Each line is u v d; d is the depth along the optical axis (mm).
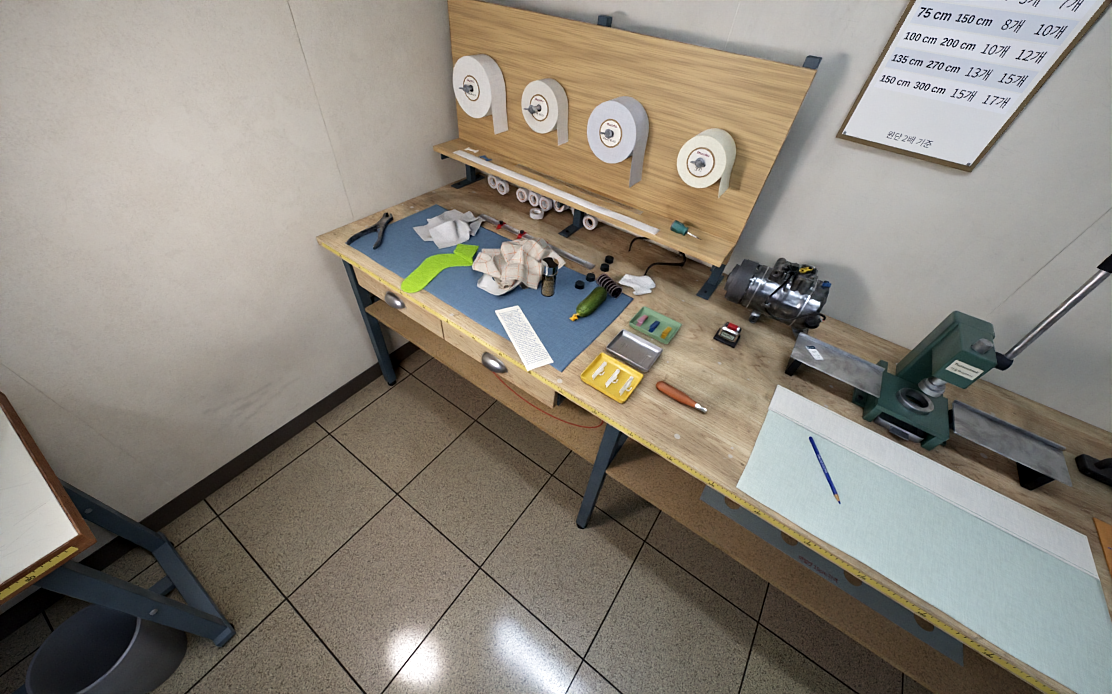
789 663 1282
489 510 1538
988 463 932
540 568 1412
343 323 1624
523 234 1452
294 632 1225
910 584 725
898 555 760
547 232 1496
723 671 1252
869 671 1286
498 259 1285
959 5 801
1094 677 649
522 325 1120
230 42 964
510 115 1410
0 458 777
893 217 1059
